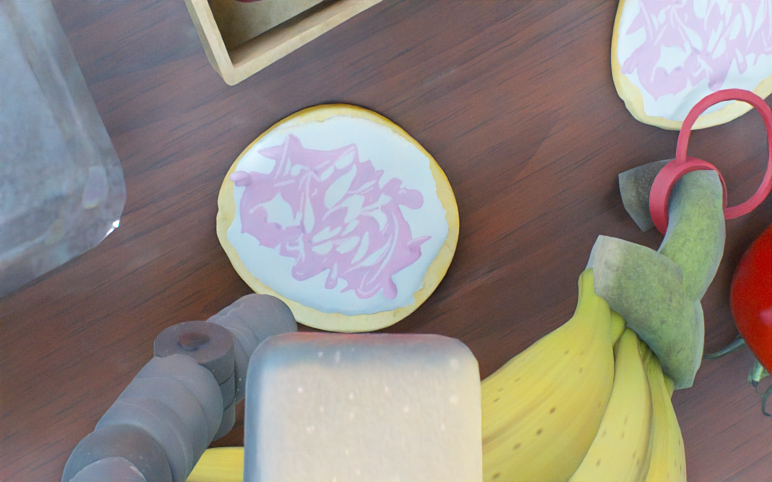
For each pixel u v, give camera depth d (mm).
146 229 331
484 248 357
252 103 331
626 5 345
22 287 326
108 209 327
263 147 327
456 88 345
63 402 335
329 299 340
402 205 340
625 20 346
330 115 331
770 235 350
